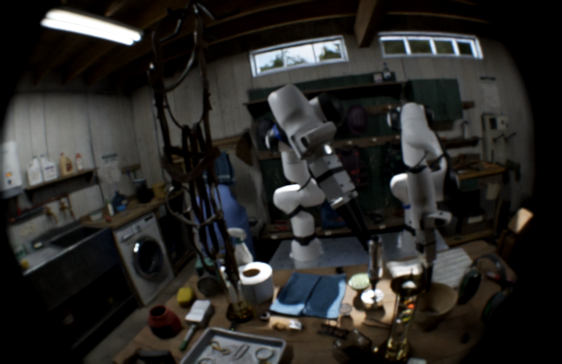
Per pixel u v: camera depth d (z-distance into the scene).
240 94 2.558
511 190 1.937
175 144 2.859
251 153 2.657
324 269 1.033
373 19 1.418
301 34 2.281
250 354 0.591
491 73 1.772
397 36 2.098
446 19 1.805
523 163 1.816
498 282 0.513
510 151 1.791
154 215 2.413
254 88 2.511
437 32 1.886
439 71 1.993
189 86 2.674
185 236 3.095
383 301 0.720
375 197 2.418
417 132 0.748
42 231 1.445
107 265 1.653
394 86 2.123
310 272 1.032
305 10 1.859
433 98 1.888
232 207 1.927
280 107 0.541
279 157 2.556
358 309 0.719
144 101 2.861
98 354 1.155
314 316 0.734
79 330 1.191
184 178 0.475
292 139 0.536
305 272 1.040
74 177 1.957
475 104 1.935
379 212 2.152
